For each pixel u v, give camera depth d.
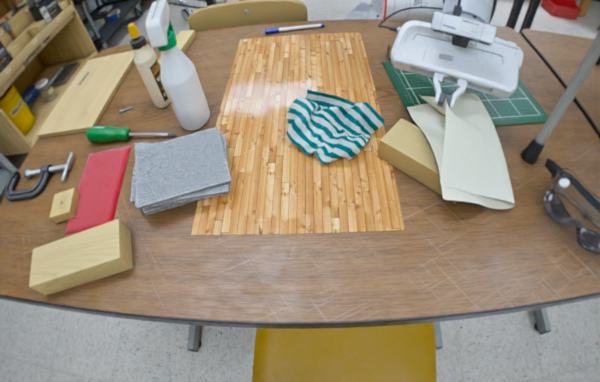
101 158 0.552
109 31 2.186
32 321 1.095
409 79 0.609
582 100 0.560
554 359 0.880
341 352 0.646
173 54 0.463
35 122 1.618
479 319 1.006
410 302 0.369
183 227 0.454
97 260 0.389
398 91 0.589
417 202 0.449
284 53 0.695
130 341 1.051
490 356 0.928
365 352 0.640
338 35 0.729
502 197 0.409
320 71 0.643
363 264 0.403
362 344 0.650
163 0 0.434
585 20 2.319
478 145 0.424
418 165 0.446
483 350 0.943
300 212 0.454
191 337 0.997
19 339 1.047
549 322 0.904
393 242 0.417
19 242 0.458
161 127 0.585
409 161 0.454
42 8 1.446
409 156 0.449
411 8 0.513
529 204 0.429
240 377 0.970
